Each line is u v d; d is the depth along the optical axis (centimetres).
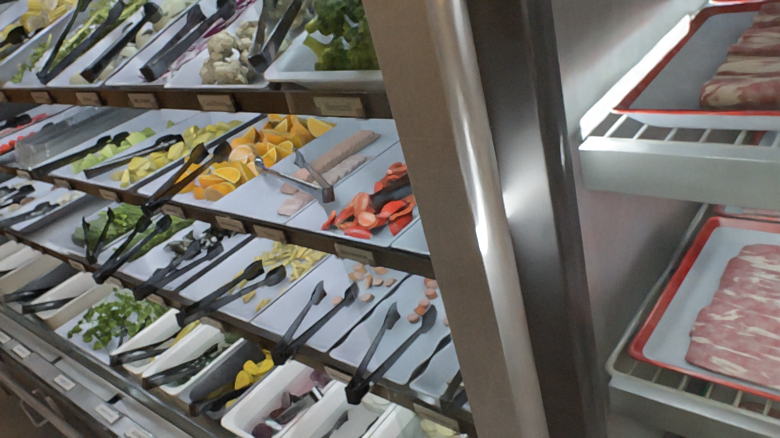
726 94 42.3
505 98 35.0
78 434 169.2
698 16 58.7
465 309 45.1
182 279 149.5
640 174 44.3
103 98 117.1
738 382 53.2
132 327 182.8
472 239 40.8
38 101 136.9
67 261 179.7
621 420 65.8
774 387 51.6
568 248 39.0
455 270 43.5
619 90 53.9
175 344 160.0
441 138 37.9
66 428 172.9
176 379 148.1
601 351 59.0
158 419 150.5
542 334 43.2
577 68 47.6
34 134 220.2
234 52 94.4
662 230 68.0
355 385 96.9
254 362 155.3
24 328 206.5
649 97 48.2
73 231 187.8
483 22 33.4
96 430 162.1
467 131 31.5
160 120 197.8
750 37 49.4
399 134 40.0
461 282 43.8
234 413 132.3
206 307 124.8
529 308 42.7
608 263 57.4
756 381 52.4
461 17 29.0
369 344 110.9
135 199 144.3
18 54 142.0
